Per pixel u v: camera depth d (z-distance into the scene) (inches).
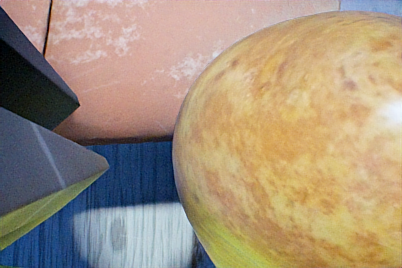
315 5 11.29
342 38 6.02
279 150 5.96
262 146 6.03
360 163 5.75
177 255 15.92
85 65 10.62
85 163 4.86
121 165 16.05
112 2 10.42
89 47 10.52
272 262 6.48
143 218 15.92
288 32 6.41
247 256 6.73
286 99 5.98
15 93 5.07
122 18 10.50
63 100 5.27
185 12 10.74
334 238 6.00
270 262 6.50
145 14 10.59
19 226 4.50
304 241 6.13
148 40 10.71
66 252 15.44
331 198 5.88
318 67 5.95
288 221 6.09
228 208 6.40
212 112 6.40
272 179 6.03
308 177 5.89
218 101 6.38
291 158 5.92
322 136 5.81
